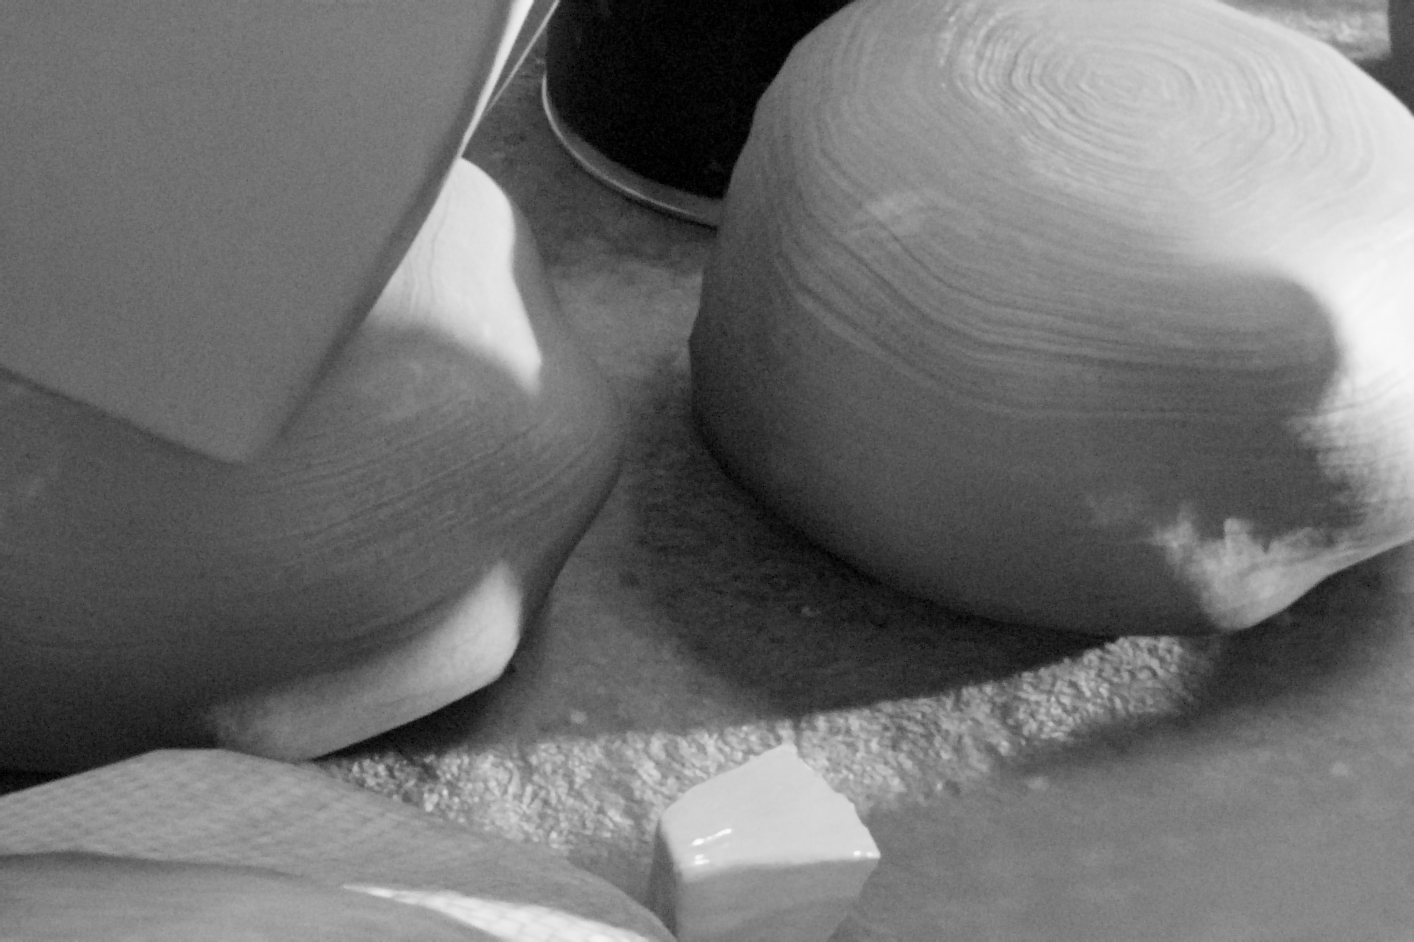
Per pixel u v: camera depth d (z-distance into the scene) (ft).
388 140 1.361
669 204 2.217
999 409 1.752
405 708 1.751
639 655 1.880
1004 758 1.829
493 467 1.695
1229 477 1.789
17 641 1.640
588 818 1.776
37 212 1.409
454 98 1.355
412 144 1.360
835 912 1.690
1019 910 1.737
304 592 1.643
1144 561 1.808
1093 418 1.753
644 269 2.174
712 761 1.815
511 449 1.701
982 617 1.887
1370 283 1.782
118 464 1.605
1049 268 1.746
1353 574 1.966
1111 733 1.848
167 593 1.626
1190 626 1.848
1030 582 1.837
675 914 1.656
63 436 1.613
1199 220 1.757
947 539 1.822
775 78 1.957
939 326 1.761
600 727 1.832
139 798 1.412
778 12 2.104
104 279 1.420
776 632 1.901
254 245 1.392
